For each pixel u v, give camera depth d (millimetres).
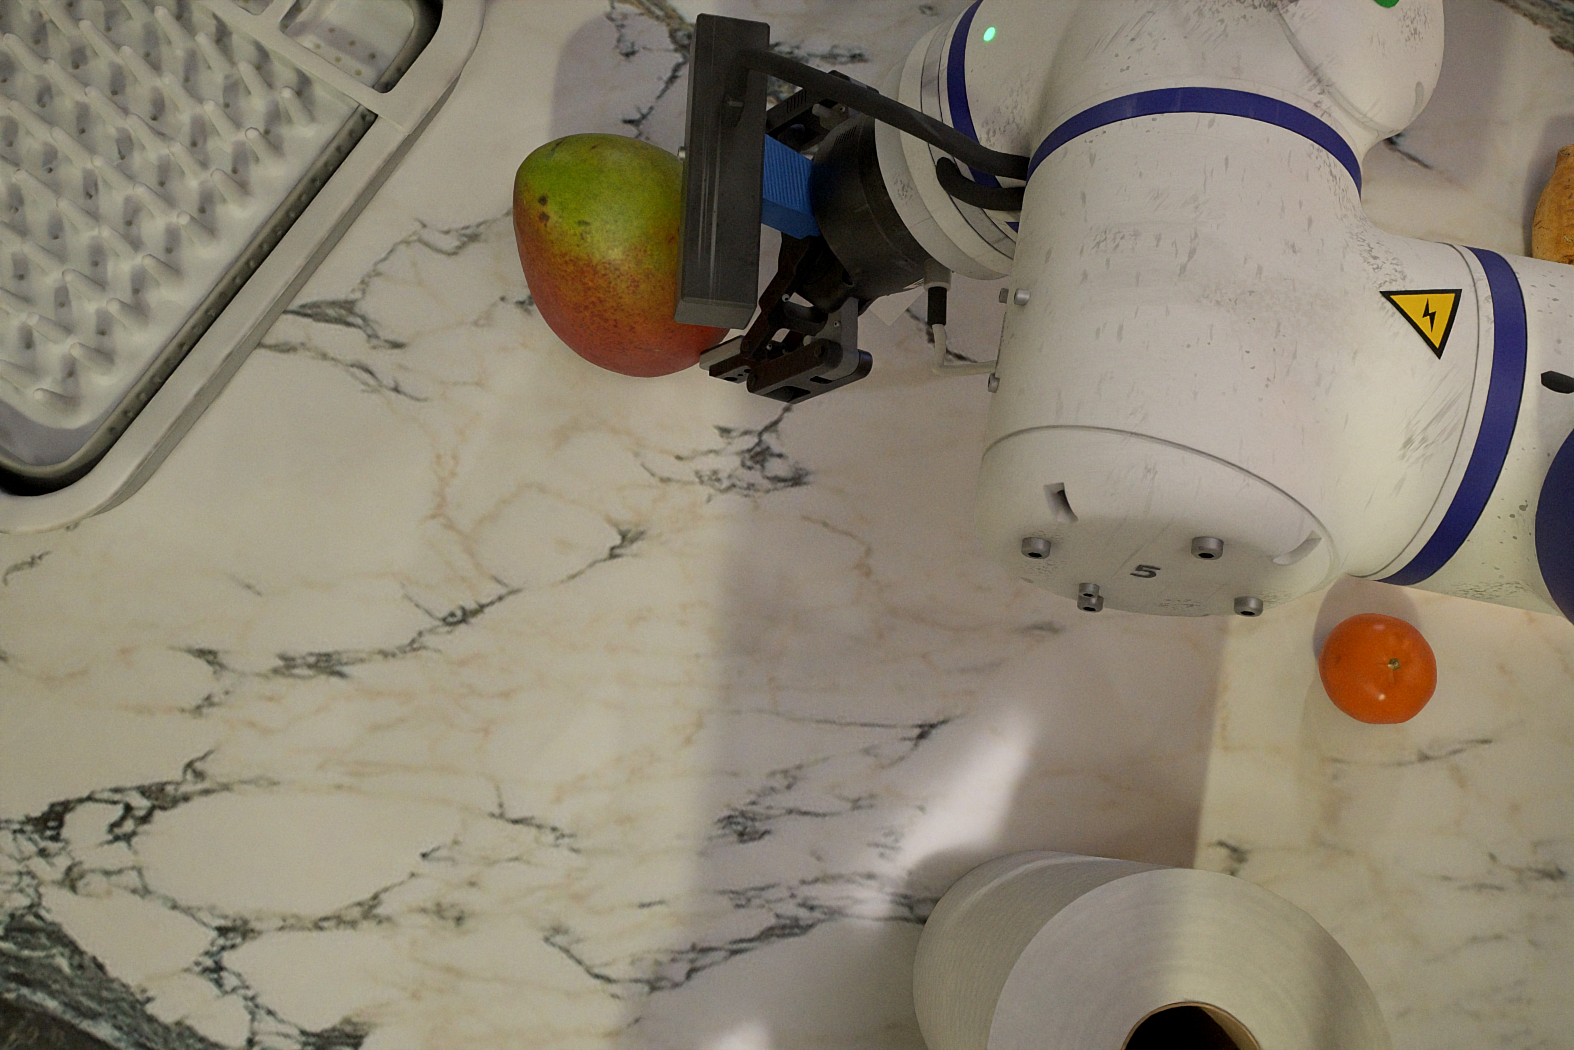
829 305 555
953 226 471
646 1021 611
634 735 640
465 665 647
